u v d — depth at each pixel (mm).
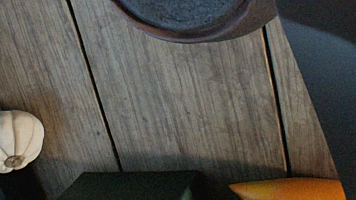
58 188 404
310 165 297
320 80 69
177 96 324
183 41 212
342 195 263
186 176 331
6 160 358
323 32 60
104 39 334
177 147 336
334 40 57
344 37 56
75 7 337
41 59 365
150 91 331
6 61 382
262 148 308
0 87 394
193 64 311
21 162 366
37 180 412
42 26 354
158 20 213
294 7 74
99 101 356
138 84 334
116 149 363
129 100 341
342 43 55
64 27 346
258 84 296
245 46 292
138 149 352
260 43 288
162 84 326
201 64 309
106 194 339
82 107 362
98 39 337
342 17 61
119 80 340
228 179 327
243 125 309
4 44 377
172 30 213
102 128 360
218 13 200
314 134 290
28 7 355
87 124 365
